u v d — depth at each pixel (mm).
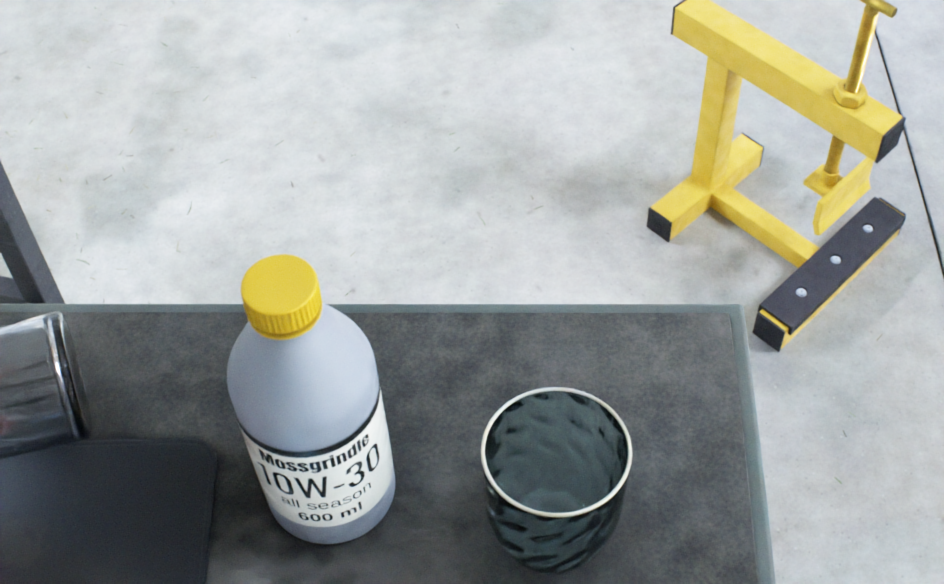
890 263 1872
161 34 2262
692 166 1913
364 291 1869
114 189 2019
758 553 725
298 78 2168
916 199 1953
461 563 724
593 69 2158
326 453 647
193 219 1971
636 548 726
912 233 1908
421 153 2043
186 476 759
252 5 2303
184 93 2157
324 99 2132
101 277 1903
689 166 2008
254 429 637
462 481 758
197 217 1973
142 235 1954
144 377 812
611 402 790
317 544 734
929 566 1557
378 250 1918
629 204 1961
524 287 1865
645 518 738
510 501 635
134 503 748
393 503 750
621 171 2005
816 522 1606
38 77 2204
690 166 2008
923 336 1785
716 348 813
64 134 2106
